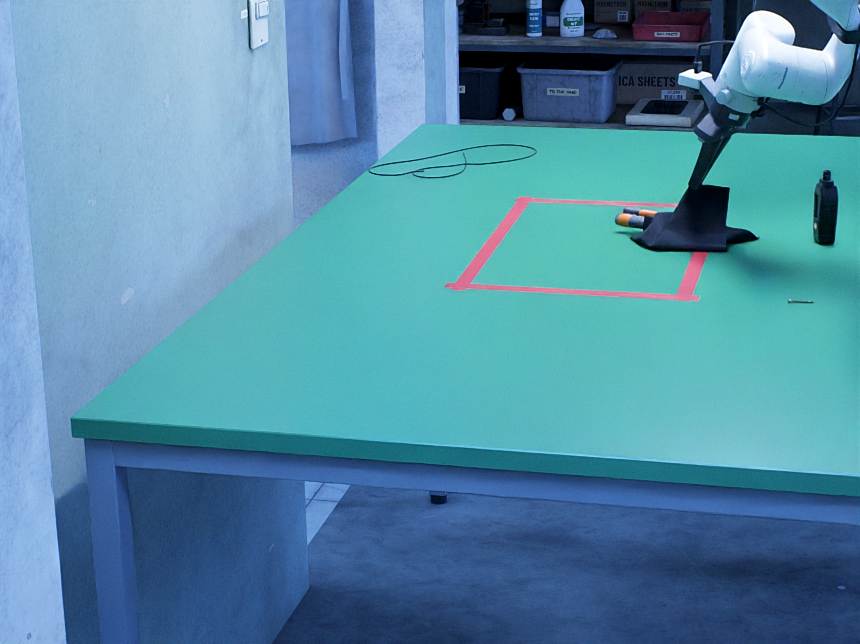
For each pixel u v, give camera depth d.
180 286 2.693
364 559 3.551
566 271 2.581
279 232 3.139
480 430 1.991
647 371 2.167
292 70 4.342
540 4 6.648
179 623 2.767
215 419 2.039
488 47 6.655
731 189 3.030
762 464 1.884
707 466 1.888
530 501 3.807
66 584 2.354
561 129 3.523
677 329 2.319
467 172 3.186
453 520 3.721
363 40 4.336
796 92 2.499
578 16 6.642
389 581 3.456
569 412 2.040
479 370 2.181
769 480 1.877
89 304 2.376
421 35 4.093
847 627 3.246
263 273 2.599
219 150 2.824
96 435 2.052
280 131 3.114
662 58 7.103
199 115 2.731
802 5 7.045
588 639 3.219
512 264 2.620
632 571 3.479
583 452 1.924
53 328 2.273
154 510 2.641
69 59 2.275
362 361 2.221
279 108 3.102
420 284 2.532
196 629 2.842
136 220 2.515
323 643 3.223
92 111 2.352
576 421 2.012
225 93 2.836
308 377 2.168
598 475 1.921
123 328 2.491
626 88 7.030
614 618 3.295
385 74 4.140
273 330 2.345
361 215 2.909
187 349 2.277
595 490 1.938
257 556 3.120
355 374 2.175
